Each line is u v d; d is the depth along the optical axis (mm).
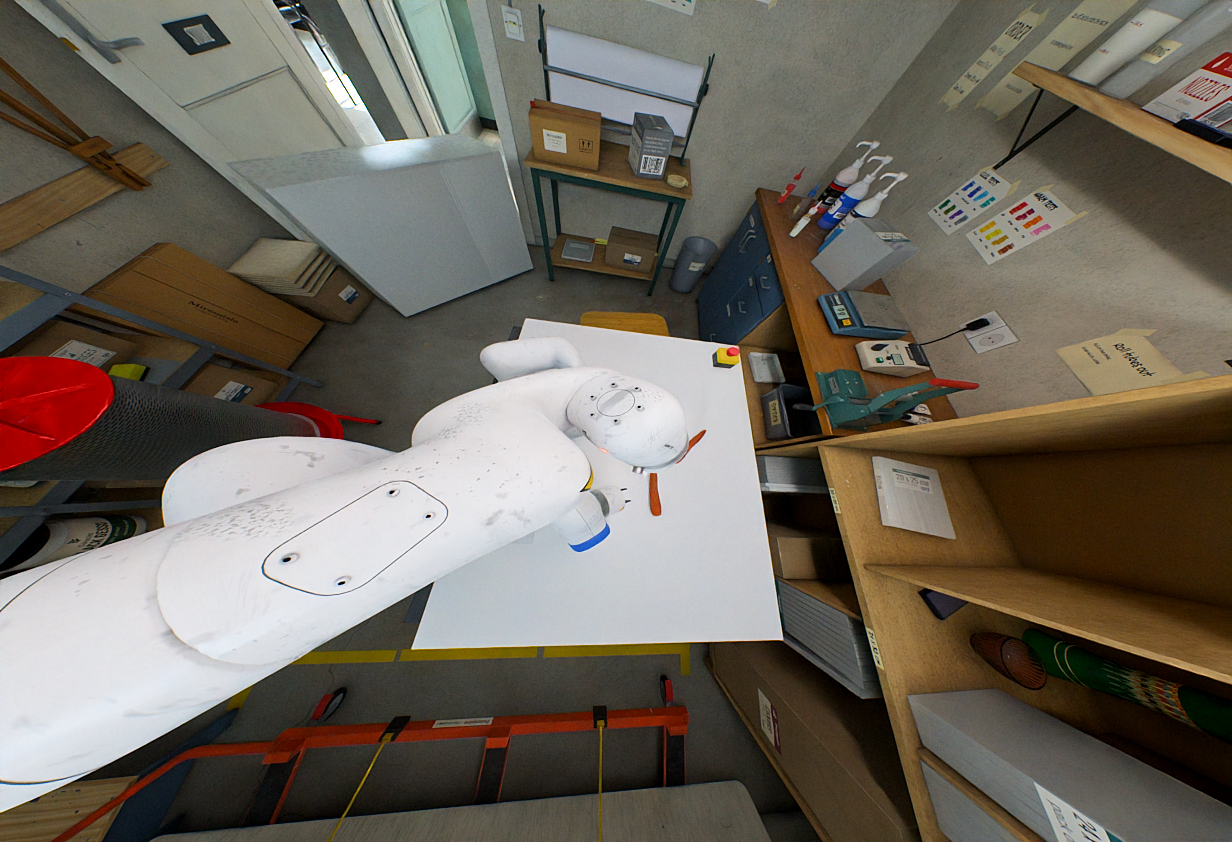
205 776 826
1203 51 556
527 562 531
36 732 52
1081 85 602
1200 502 483
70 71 836
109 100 904
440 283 1642
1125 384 583
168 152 1034
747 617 549
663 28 1117
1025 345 732
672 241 2093
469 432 118
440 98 2171
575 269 2133
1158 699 443
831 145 1461
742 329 1322
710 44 1150
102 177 904
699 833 750
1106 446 550
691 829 757
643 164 1297
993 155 856
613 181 1317
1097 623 357
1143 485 534
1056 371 675
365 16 1676
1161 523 512
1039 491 655
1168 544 504
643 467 222
